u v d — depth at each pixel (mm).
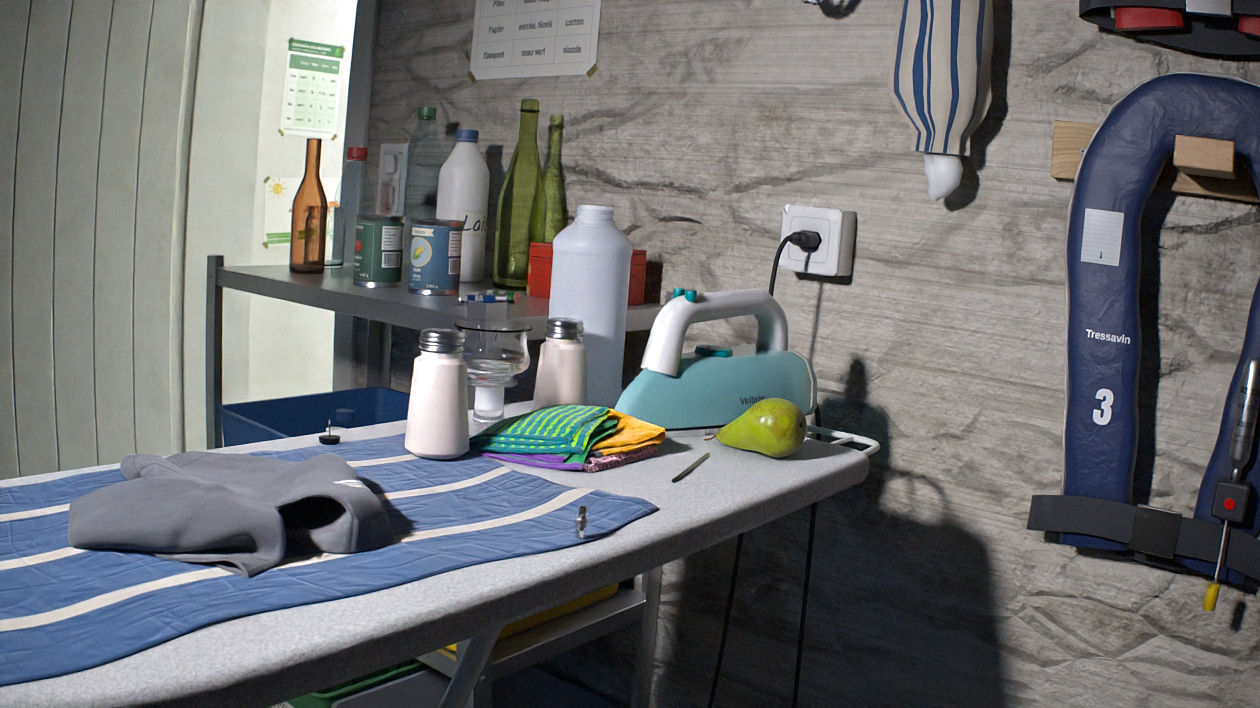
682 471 857
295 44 2757
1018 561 1173
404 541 635
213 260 1566
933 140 1132
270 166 2775
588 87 1549
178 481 571
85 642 426
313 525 634
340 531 601
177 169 2472
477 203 1571
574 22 1553
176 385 2577
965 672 1224
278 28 2699
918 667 1268
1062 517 1065
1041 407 1145
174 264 2516
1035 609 1160
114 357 2367
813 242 1258
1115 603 1093
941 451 1233
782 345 1120
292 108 2796
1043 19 1095
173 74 2359
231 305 2687
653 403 980
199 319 2608
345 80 2930
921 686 1266
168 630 457
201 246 2576
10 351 2127
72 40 2110
